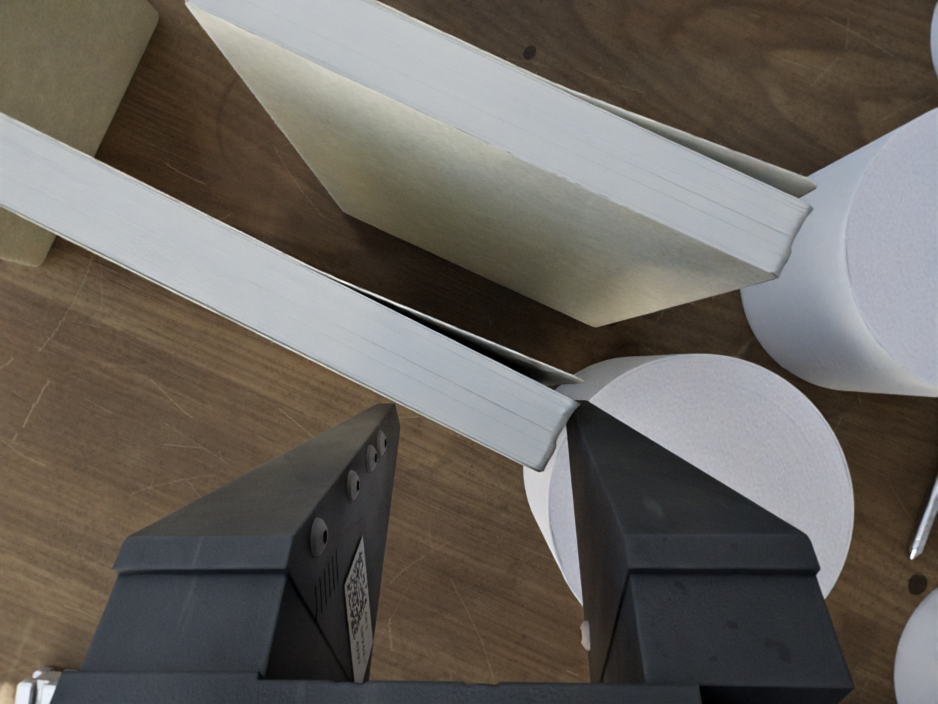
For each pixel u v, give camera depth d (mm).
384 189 254
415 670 359
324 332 152
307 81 168
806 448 265
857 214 267
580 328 363
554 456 266
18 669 357
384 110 163
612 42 366
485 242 267
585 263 225
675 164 154
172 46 363
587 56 365
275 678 91
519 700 80
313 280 153
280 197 362
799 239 302
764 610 88
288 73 169
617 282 231
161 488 359
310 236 362
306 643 104
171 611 93
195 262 152
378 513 159
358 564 137
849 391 364
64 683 84
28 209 152
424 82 154
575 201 165
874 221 267
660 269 191
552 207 179
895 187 267
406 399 152
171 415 360
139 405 360
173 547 98
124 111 362
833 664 84
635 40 366
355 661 133
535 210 189
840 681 82
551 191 166
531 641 360
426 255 363
